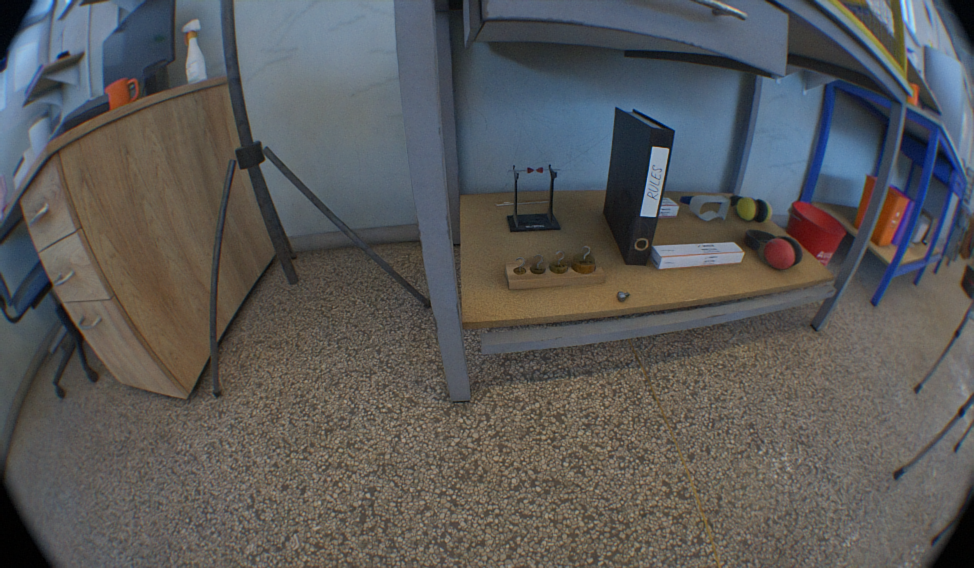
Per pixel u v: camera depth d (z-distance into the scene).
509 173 1.095
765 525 0.343
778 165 1.105
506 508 0.475
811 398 0.545
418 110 0.328
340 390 0.681
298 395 0.660
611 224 0.835
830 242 0.800
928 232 0.801
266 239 1.060
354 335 0.825
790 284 0.626
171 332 0.555
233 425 0.566
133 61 0.454
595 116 0.990
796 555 0.256
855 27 0.189
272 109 0.860
